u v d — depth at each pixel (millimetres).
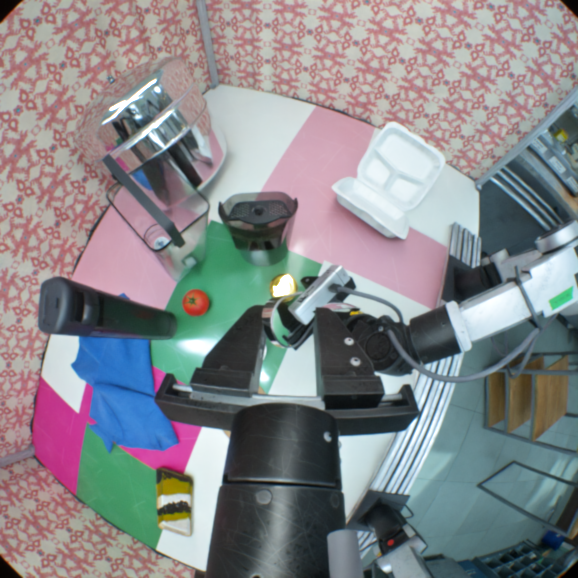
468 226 596
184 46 439
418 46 339
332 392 115
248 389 115
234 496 67
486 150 513
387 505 380
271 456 78
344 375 124
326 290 304
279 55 515
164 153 353
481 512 1008
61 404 416
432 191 612
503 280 355
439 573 660
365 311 521
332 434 96
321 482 72
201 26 414
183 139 360
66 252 459
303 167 596
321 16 355
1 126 143
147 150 328
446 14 220
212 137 420
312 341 501
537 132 330
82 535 236
